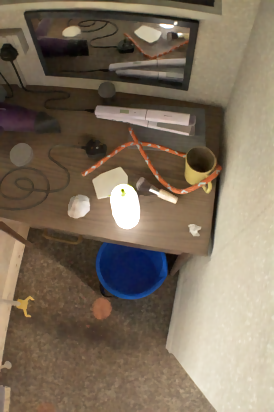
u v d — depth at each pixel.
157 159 0.870
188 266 1.277
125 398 1.297
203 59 0.763
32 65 0.886
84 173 0.848
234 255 0.559
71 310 1.443
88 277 1.495
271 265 0.361
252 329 0.373
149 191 0.820
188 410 1.269
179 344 1.044
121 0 0.460
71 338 1.397
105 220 0.816
